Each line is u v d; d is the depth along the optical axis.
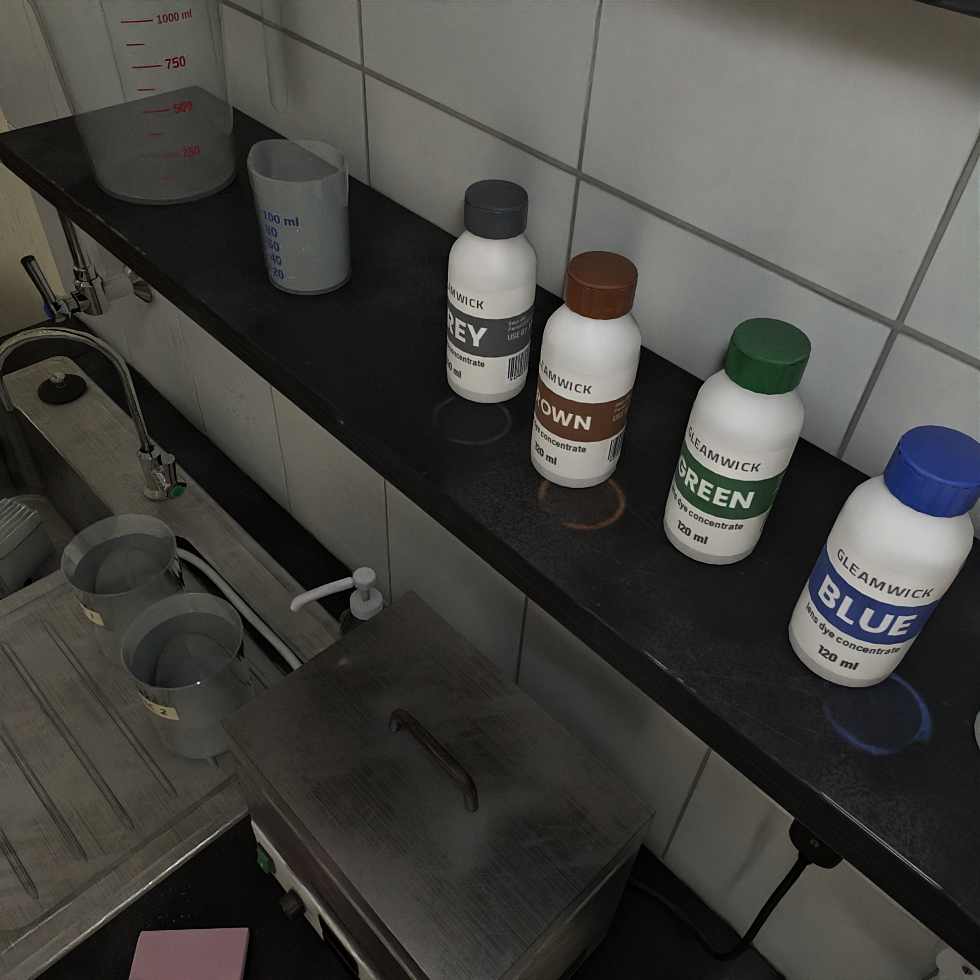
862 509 0.323
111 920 0.776
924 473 0.297
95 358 1.334
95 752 0.889
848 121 0.385
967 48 0.341
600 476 0.441
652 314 0.519
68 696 0.932
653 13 0.429
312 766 0.633
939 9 0.341
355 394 0.488
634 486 0.447
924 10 0.345
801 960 0.737
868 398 0.442
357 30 0.592
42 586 1.024
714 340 0.495
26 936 0.762
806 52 0.385
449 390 0.494
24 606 1.004
